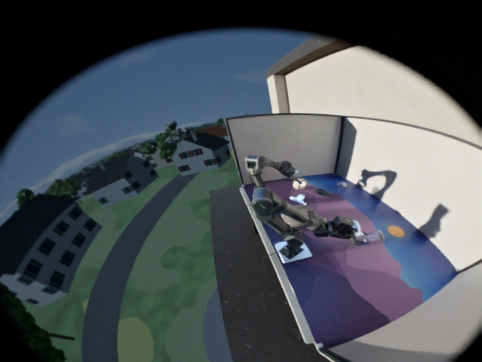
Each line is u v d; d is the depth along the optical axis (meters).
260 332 1.060
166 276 9.950
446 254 0.485
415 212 0.675
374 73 0.331
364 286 0.524
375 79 0.377
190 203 11.440
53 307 3.330
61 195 4.637
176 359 6.134
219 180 11.997
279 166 0.888
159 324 7.629
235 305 1.293
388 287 0.488
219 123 8.710
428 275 0.458
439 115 0.246
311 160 1.216
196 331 8.675
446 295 0.276
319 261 0.664
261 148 1.061
